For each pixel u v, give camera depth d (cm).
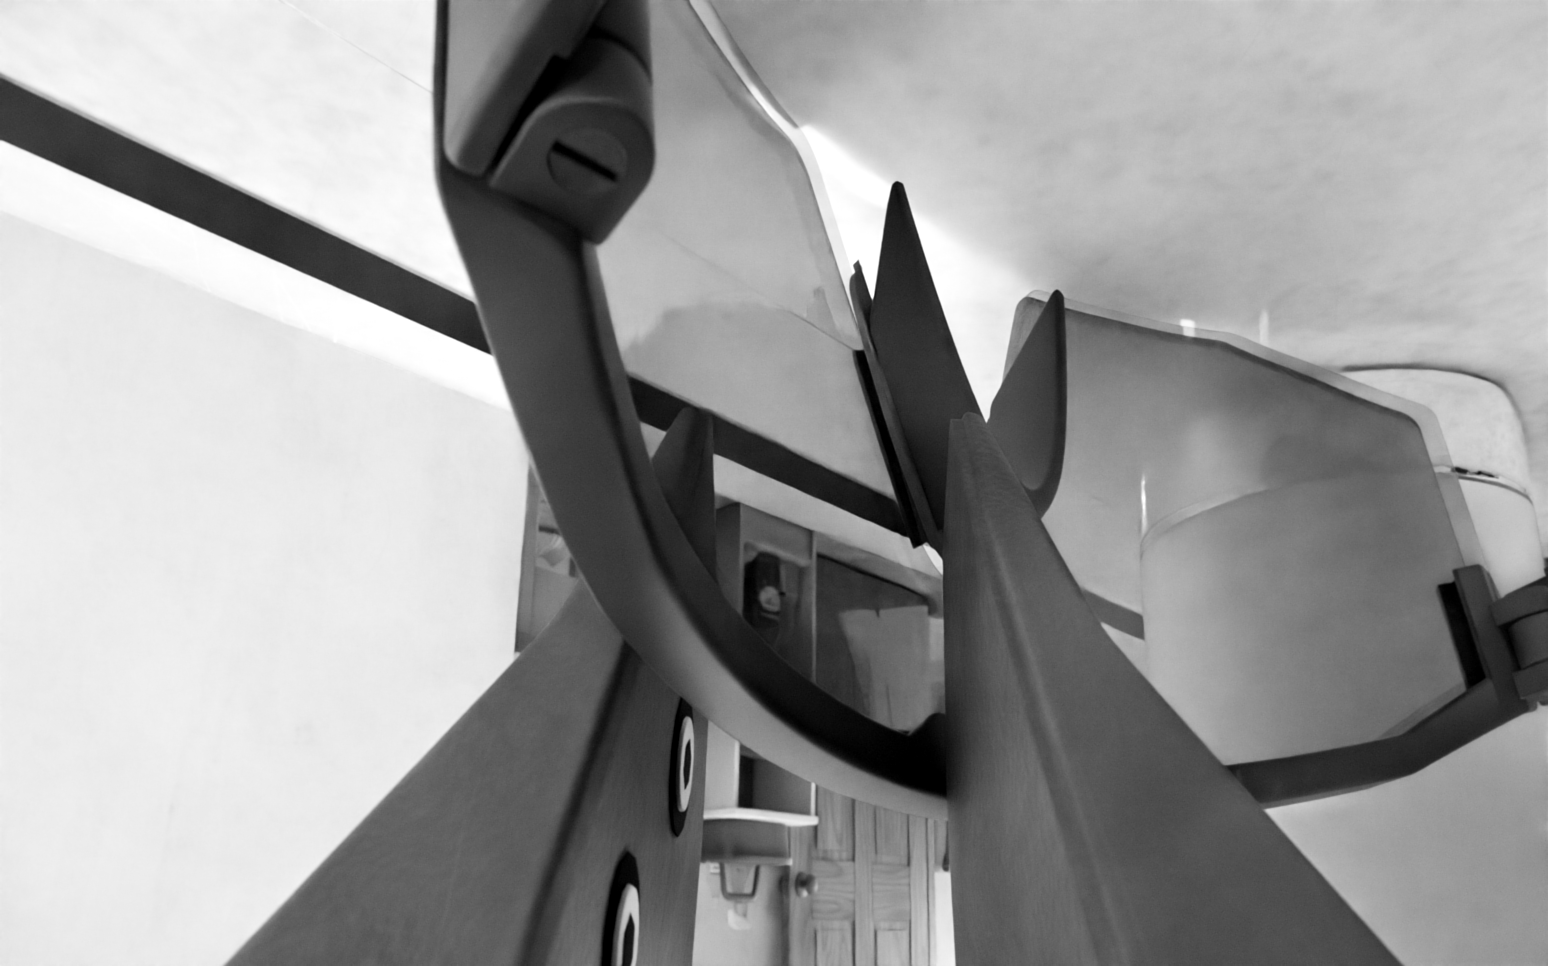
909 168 11.2
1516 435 15.3
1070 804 5.5
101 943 85.9
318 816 100.2
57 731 85.9
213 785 93.9
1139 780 5.6
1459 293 13.3
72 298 91.7
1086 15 9.3
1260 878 5.1
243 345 102.0
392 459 111.7
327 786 101.3
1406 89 10.0
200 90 10.5
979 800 7.5
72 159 14.2
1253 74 9.9
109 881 86.9
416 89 10.4
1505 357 14.8
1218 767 5.7
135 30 9.8
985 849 7.3
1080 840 5.3
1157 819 5.4
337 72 10.2
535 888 5.0
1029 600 6.9
